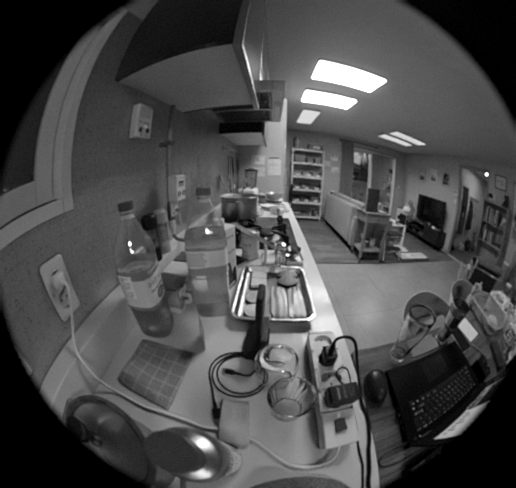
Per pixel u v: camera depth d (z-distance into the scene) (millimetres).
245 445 142
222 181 1358
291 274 632
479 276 942
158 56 191
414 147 3193
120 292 351
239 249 864
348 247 3110
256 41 341
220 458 55
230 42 201
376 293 1829
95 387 142
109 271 346
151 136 466
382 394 247
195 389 244
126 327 325
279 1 312
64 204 184
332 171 4627
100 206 306
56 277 148
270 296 545
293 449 137
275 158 1992
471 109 499
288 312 478
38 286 106
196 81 366
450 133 1405
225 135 1290
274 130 1874
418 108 1298
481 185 2356
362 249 2501
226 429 168
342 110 2355
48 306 123
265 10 378
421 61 448
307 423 187
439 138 1860
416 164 3805
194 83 377
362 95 1606
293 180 4762
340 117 2744
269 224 1231
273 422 194
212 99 535
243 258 780
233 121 1151
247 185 2110
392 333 1233
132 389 191
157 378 239
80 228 243
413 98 1130
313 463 101
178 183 569
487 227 1438
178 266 532
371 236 2833
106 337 243
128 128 342
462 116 764
